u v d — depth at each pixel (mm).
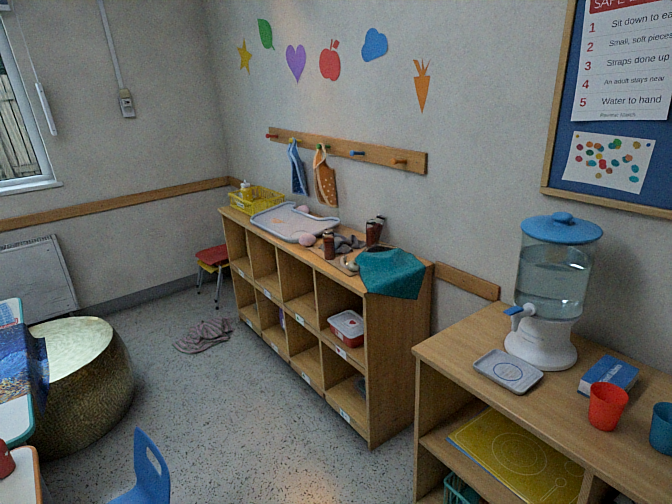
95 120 2664
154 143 2903
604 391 993
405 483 1718
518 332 1217
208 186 3197
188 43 2843
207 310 3030
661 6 935
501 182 1384
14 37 2335
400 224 1839
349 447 1891
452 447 1384
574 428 984
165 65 2802
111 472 1842
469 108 1403
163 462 1254
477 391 1111
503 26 1237
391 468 1784
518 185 1339
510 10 1209
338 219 2085
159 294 3232
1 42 2389
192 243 3274
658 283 1101
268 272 2475
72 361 1928
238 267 2600
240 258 2715
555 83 1147
